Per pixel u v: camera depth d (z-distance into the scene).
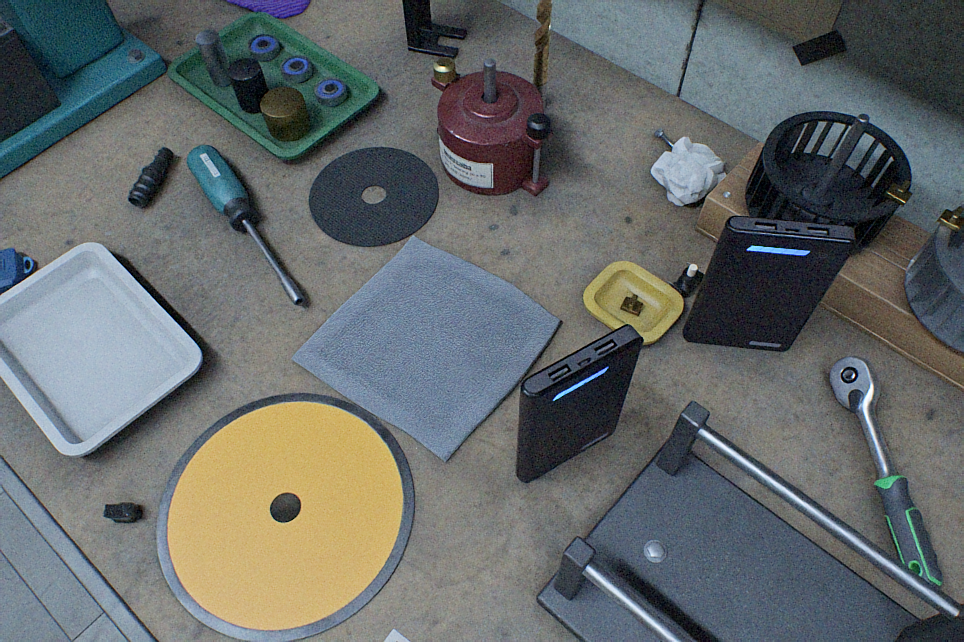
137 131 0.740
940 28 0.539
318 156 0.715
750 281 0.523
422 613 0.505
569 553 0.425
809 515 0.445
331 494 0.546
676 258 0.643
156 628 0.506
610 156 0.703
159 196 0.697
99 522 0.543
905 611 0.485
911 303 0.551
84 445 0.550
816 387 0.579
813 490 0.538
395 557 0.522
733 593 0.493
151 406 0.568
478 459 0.558
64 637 1.322
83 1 0.714
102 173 0.713
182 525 0.539
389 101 0.749
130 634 0.504
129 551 0.532
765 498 0.537
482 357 0.595
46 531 0.542
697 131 0.716
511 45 0.785
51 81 0.747
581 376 0.439
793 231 0.482
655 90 0.745
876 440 0.537
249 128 0.714
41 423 0.560
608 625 0.486
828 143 0.664
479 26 0.801
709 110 0.729
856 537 0.435
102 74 0.750
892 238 0.592
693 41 0.694
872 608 0.486
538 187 0.677
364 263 0.651
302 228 0.672
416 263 0.643
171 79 0.756
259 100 0.732
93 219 0.685
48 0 0.690
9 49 0.664
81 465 0.566
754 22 0.635
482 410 0.572
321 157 0.715
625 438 0.563
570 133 0.720
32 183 0.710
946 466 0.544
